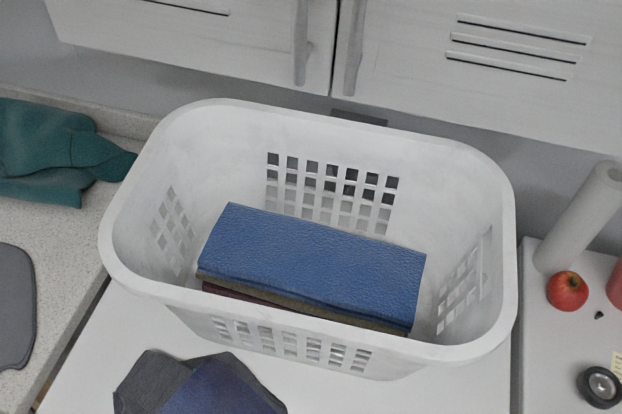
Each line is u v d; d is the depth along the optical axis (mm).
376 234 945
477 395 810
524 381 829
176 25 564
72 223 1073
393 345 591
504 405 802
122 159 1156
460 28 483
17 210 1087
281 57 562
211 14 542
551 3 445
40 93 1195
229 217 882
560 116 529
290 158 1165
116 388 769
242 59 578
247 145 873
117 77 1111
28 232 1055
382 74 545
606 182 763
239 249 841
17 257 1007
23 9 1032
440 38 496
